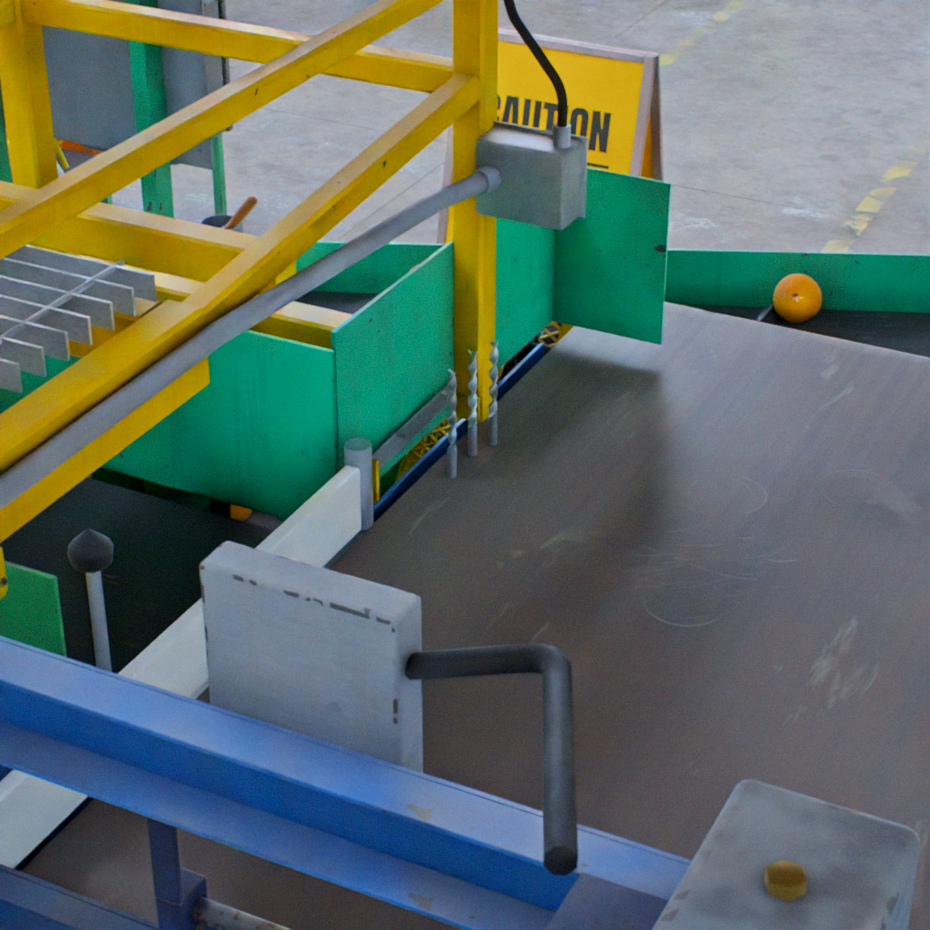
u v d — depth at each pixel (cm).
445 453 217.7
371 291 338.7
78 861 159.5
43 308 155.7
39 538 205.5
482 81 202.4
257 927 125.2
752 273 304.0
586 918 99.2
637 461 216.4
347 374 198.1
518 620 189.7
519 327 235.1
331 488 193.6
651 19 852.8
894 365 237.0
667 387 231.6
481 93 203.0
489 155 202.8
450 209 566.5
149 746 119.1
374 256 335.0
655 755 171.9
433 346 214.8
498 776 169.3
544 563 198.5
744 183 690.1
